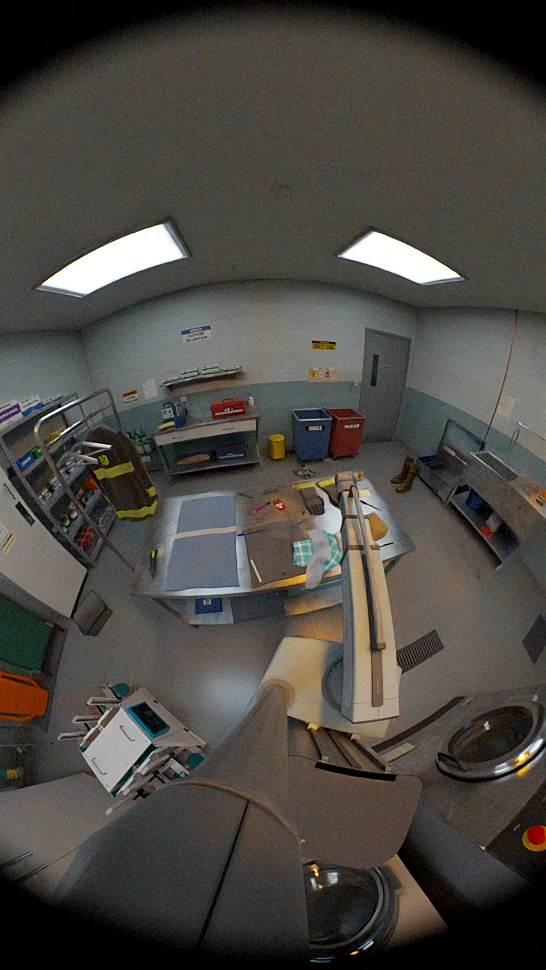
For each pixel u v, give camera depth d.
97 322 1.525
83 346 1.647
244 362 2.472
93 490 1.941
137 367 2.150
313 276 1.650
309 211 0.497
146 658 0.961
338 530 0.977
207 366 2.267
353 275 1.464
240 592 0.738
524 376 0.864
